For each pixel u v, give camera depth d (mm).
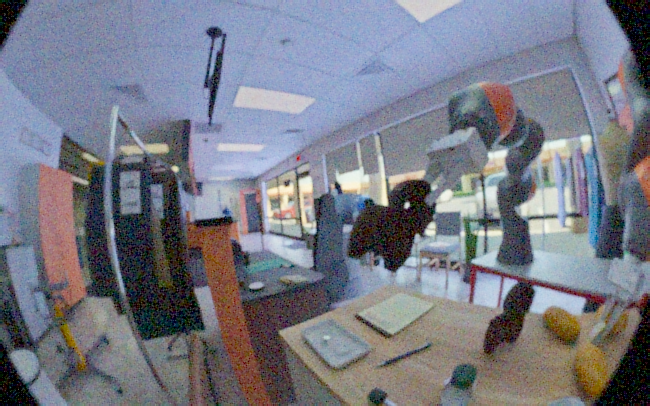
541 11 543
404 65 2075
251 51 1687
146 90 1771
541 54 1026
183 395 726
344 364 318
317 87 2581
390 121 3286
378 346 374
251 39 1515
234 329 603
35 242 729
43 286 436
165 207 754
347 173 4303
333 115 3603
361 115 3678
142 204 563
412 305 511
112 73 1221
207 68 1267
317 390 314
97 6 431
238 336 606
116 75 1283
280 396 786
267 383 766
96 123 1911
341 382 279
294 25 1420
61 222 1282
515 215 686
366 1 1156
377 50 1822
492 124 267
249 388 581
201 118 2942
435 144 336
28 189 698
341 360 342
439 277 2366
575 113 865
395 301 558
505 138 380
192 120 2932
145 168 577
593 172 666
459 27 1267
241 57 1748
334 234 1815
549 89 1099
